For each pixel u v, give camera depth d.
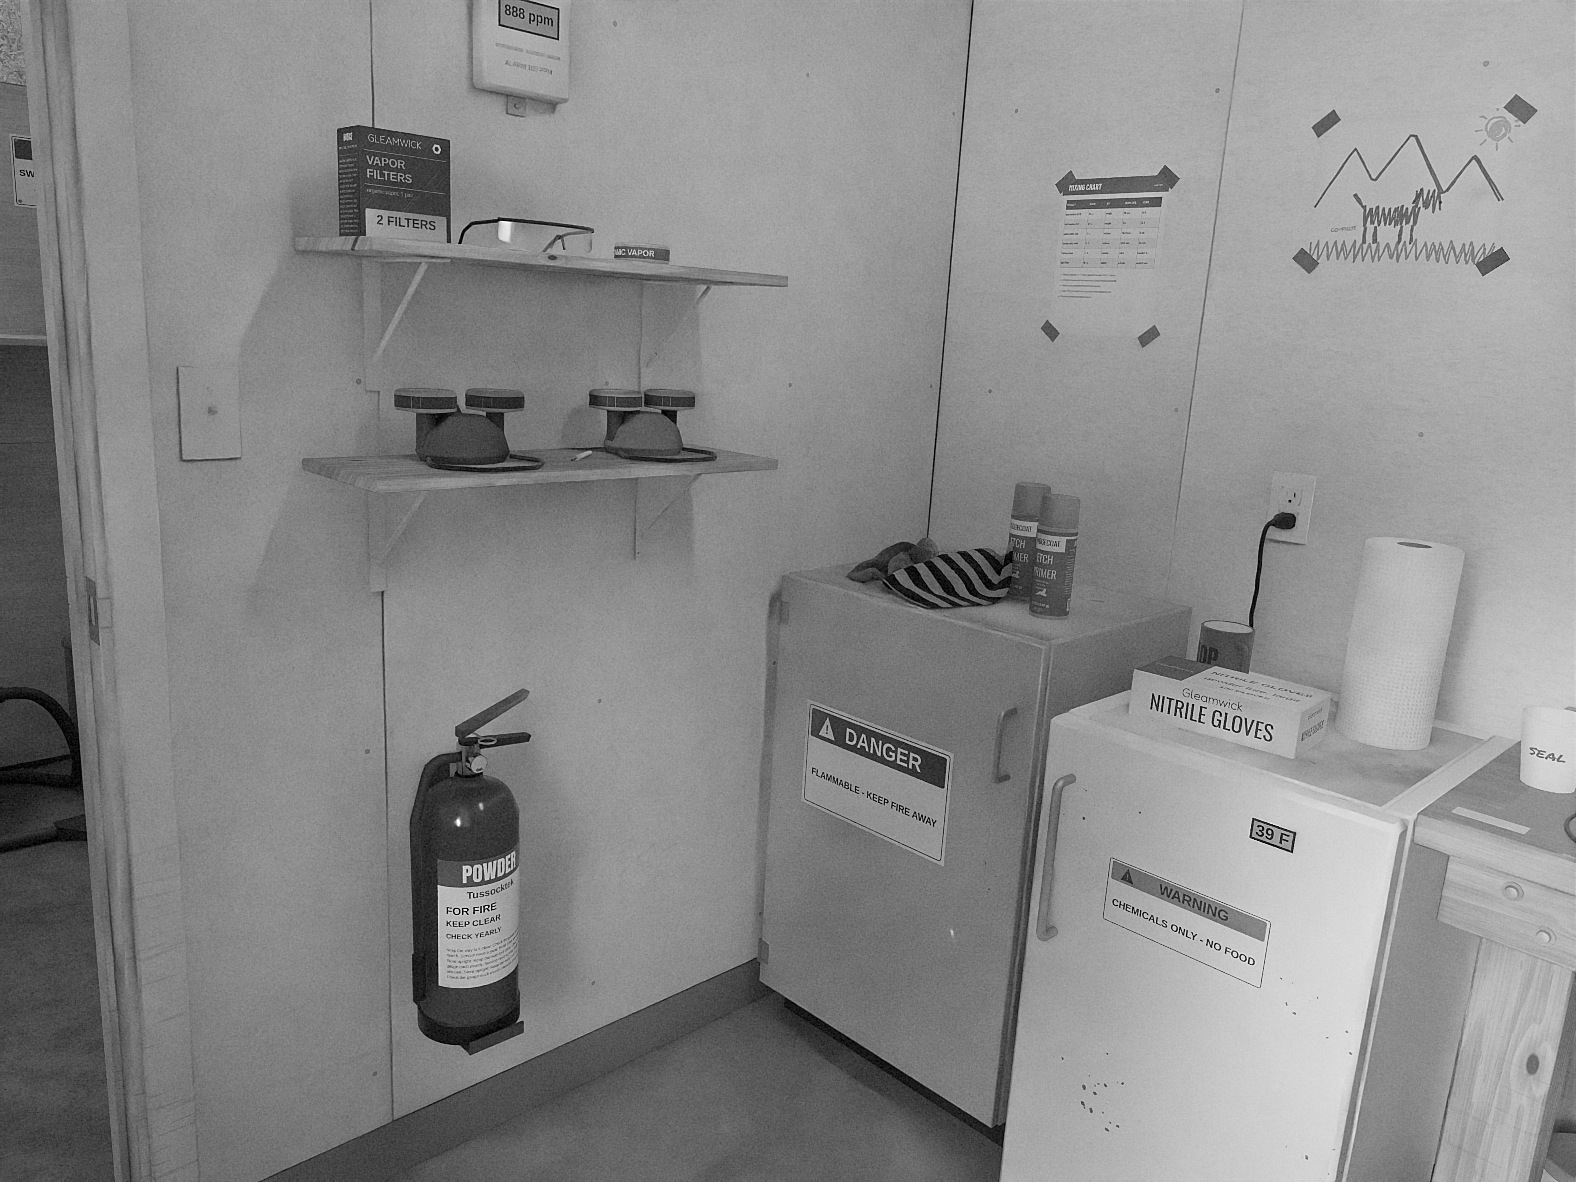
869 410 2.301
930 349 2.393
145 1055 1.546
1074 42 2.130
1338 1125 1.451
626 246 1.676
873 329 2.263
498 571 1.788
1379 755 1.603
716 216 1.944
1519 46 1.641
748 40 1.919
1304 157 1.865
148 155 1.354
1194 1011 1.574
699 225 1.924
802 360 2.147
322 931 1.702
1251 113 1.917
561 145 1.720
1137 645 1.961
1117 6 2.063
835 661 2.085
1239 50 1.919
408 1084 1.859
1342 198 1.830
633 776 2.061
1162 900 1.589
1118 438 2.157
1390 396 1.814
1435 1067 1.730
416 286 1.474
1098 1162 1.714
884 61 2.142
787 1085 2.157
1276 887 1.471
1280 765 1.541
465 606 1.760
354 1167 1.819
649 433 1.774
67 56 1.281
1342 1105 1.444
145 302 1.372
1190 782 1.540
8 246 3.072
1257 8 1.891
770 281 1.758
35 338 2.986
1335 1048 1.440
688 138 1.874
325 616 1.611
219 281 1.433
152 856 1.500
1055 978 1.733
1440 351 1.756
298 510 1.556
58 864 2.811
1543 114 1.630
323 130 1.483
